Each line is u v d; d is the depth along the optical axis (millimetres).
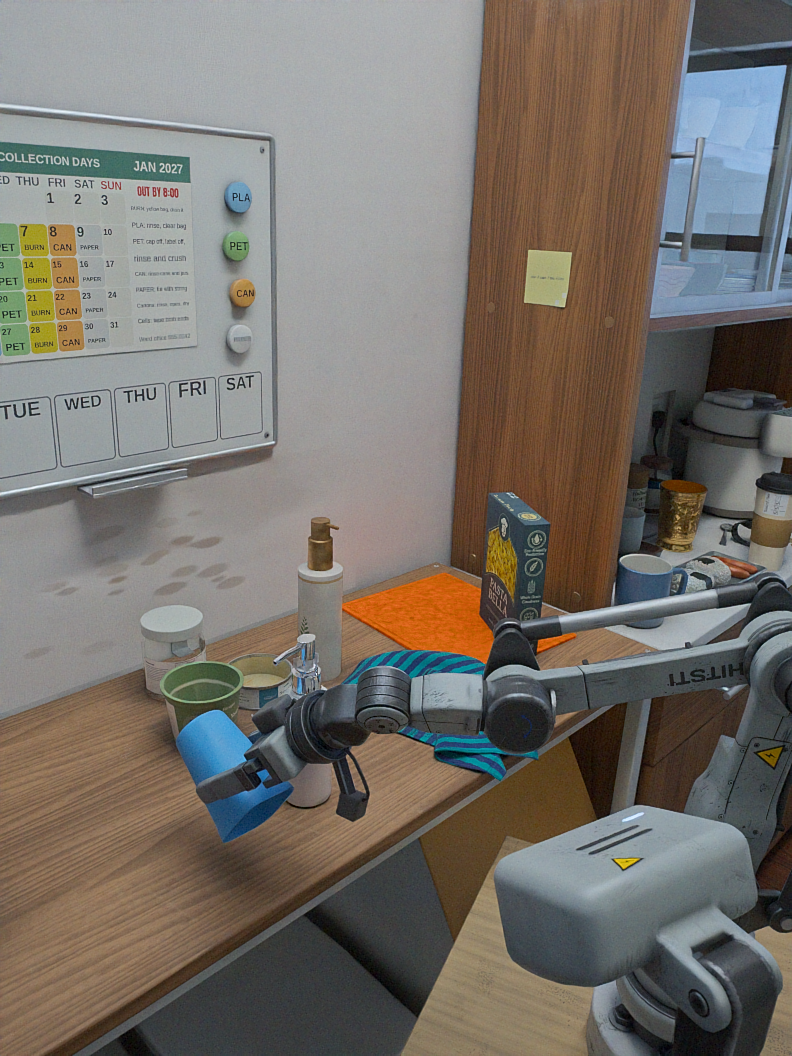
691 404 1962
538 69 1151
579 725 1057
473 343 1340
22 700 984
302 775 816
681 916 319
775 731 607
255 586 1193
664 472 1957
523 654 652
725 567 1427
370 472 1296
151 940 671
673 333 1809
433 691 620
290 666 1033
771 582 627
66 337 894
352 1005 1096
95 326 914
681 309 1208
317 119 1054
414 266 1243
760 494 1488
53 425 911
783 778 621
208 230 979
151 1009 655
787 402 1865
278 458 1160
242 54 958
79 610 1005
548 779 1226
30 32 797
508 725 608
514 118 1196
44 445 910
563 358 1228
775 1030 772
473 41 1204
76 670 1025
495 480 1371
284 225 1063
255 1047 1032
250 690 984
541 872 333
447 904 1057
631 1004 695
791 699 567
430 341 1311
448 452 1416
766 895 627
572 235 1172
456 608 1268
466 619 1234
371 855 790
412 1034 758
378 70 1100
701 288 1381
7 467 888
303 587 1022
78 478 948
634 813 380
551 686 631
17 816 803
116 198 891
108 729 945
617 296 1145
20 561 937
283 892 726
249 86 976
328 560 1020
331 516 1262
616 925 305
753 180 1747
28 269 847
